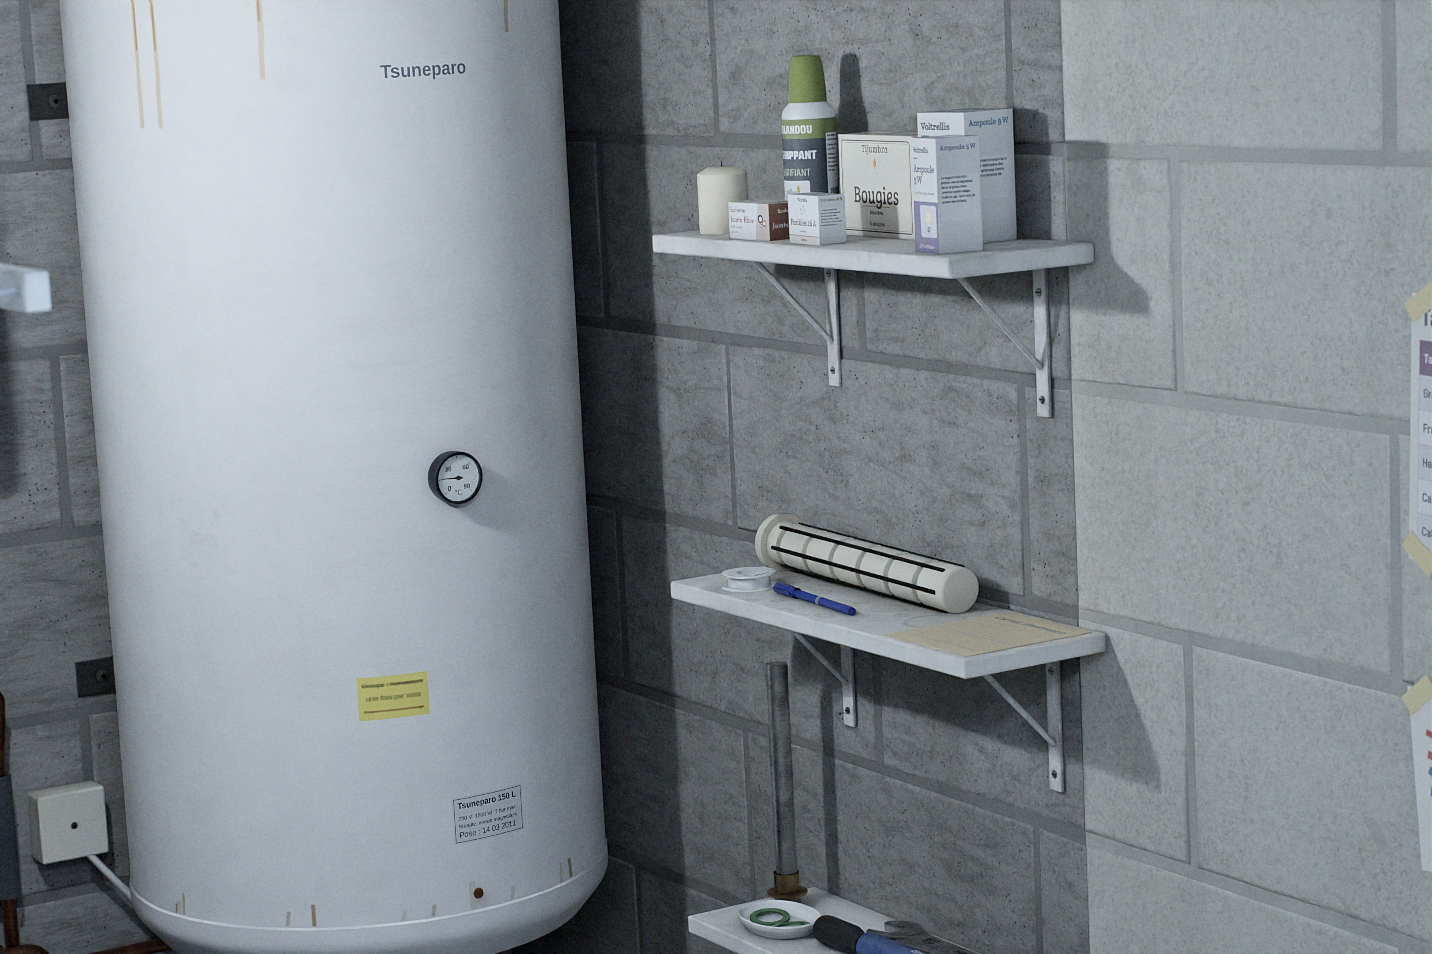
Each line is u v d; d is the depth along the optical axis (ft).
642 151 10.897
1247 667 8.418
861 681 10.099
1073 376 8.919
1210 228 8.324
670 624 11.138
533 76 10.322
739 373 10.508
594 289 11.318
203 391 10.056
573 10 11.190
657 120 10.771
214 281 9.973
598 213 11.228
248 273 9.938
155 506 10.251
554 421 10.512
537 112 10.354
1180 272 8.463
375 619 10.120
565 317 10.602
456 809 10.302
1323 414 8.040
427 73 9.953
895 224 9.230
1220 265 8.307
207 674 10.236
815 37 9.862
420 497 10.113
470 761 10.309
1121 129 8.596
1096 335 8.804
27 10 11.109
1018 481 9.215
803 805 10.500
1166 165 8.449
